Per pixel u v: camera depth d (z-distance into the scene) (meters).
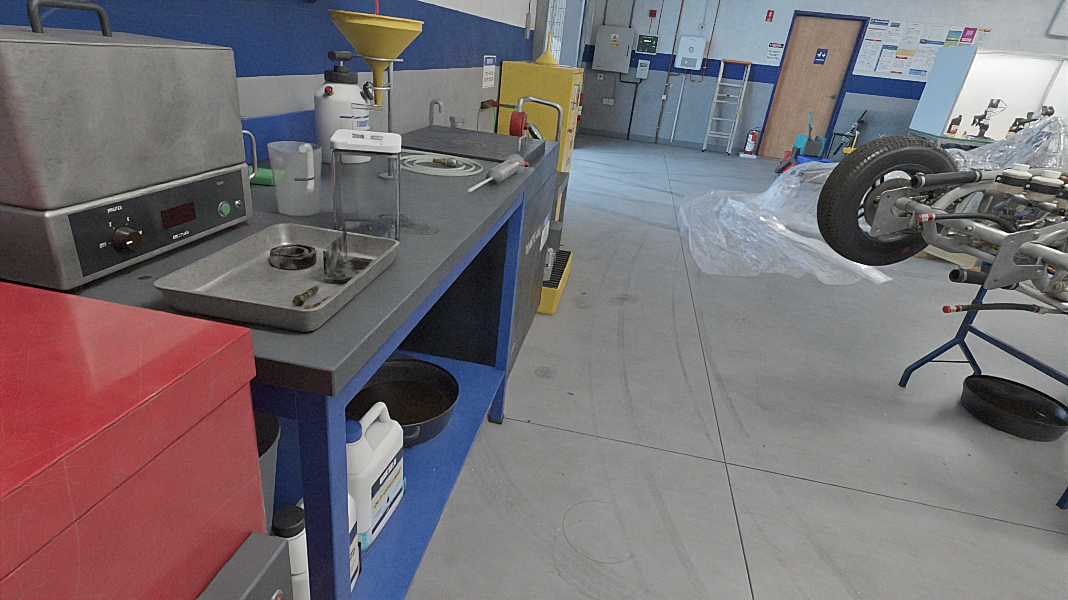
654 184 6.123
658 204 5.288
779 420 2.196
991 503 1.892
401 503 1.313
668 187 6.056
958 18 7.822
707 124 8.898
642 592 1.422
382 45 1.057
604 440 1.961
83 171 0.638
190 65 0.759
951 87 6.812
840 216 2.399
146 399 0.397
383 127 2.041
